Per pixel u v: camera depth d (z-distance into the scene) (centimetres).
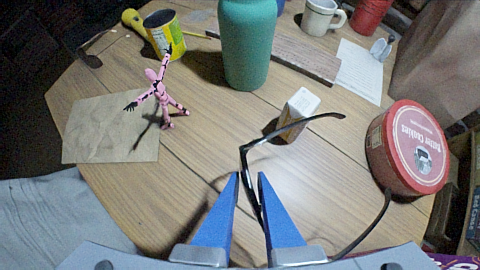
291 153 31.4
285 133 29.0
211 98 36.0
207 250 6.3
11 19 101.9
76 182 51.7
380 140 26.8
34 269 22.7
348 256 21.2
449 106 24.5
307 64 36.9
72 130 33.5
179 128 33.6
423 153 23.4
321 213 27.2
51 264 28.5
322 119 33.9
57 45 159.0
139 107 35.3
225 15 21.6
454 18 15.3
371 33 43.5
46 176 51.2
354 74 38.5
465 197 62.6
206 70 39.0
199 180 29.8
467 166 74.0
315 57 37.8
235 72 31.5
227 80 36.2
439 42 19.3
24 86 144.6
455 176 77.3
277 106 35.1
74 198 50.1
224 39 25.9
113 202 28.0
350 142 31.9
